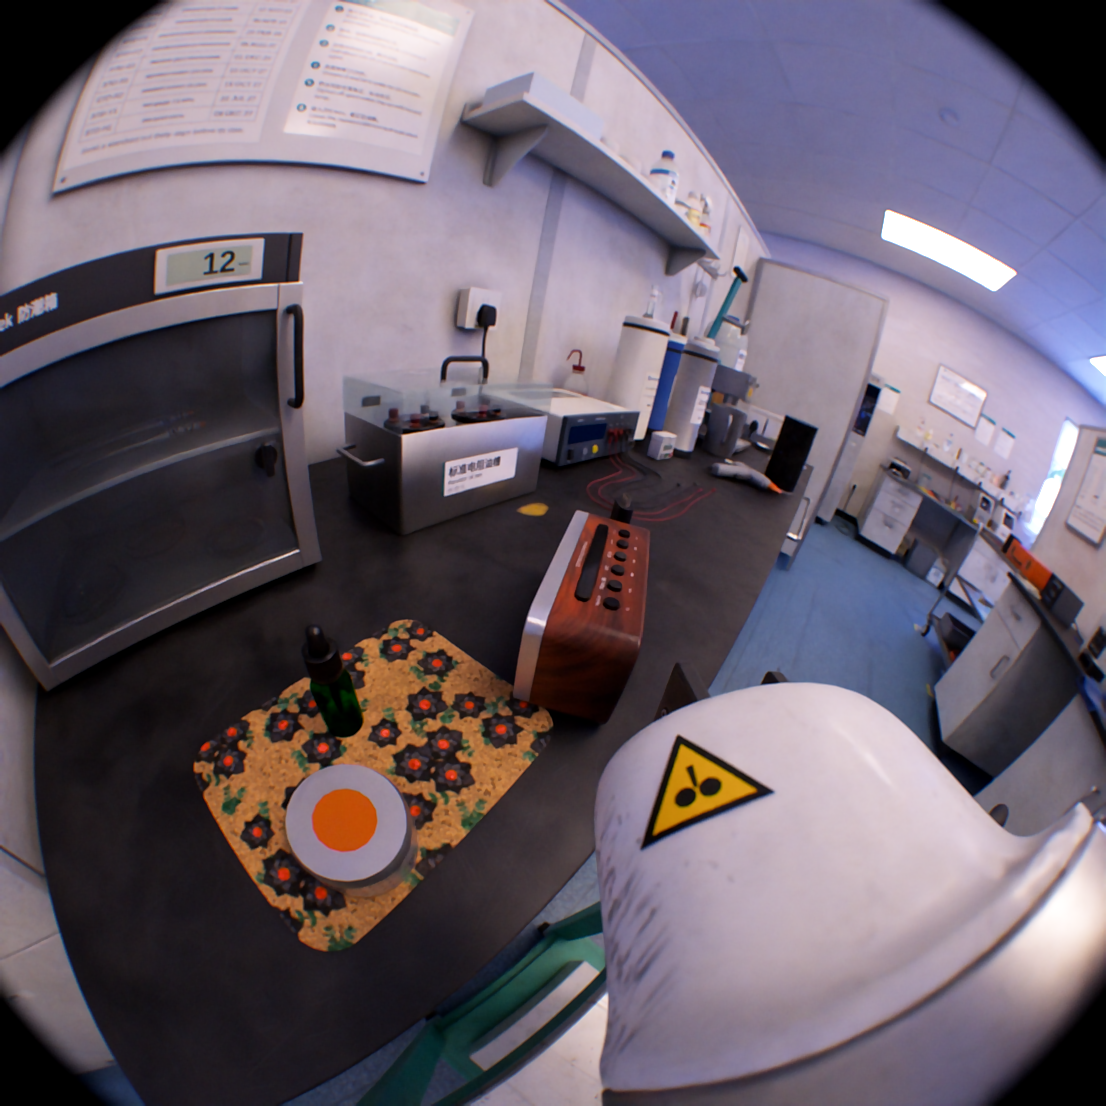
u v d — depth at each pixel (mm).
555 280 796
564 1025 103
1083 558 732
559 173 595
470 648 327
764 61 539
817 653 1665
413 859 169
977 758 962
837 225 2027
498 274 677
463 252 589
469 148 437
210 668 243
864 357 1539
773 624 1811
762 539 633
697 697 76
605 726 283
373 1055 328
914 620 2142
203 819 151
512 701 287
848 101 541
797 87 634
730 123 1241
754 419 1497
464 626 347
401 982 118
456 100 342
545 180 590
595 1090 69
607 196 717
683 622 404
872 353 1494
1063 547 935
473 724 264
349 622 323
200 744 190
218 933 101
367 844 148
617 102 519
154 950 68
